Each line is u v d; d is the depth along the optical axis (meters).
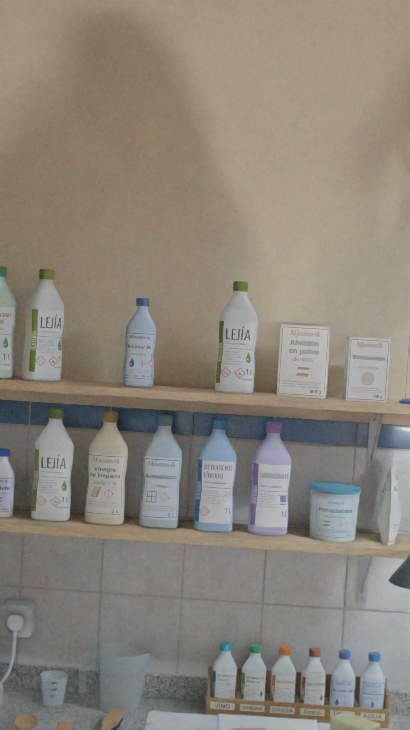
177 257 2.648
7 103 2.644
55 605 2.689
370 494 2.658
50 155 2.646
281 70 2.624
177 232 2.645
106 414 2.541
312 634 2.676
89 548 2.681
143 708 2.601
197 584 2.678
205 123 2.633
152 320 2.655
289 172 2.633
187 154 2.637
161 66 2.631
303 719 2.424
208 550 2.674
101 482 2.534
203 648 2.684
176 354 2.657
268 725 2.385
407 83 2.617
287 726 2.386
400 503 2.552
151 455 2.527
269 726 2.380
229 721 2.394
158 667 2.689
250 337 2.522
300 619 2.675
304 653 2.678
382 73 2.618
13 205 2.653
